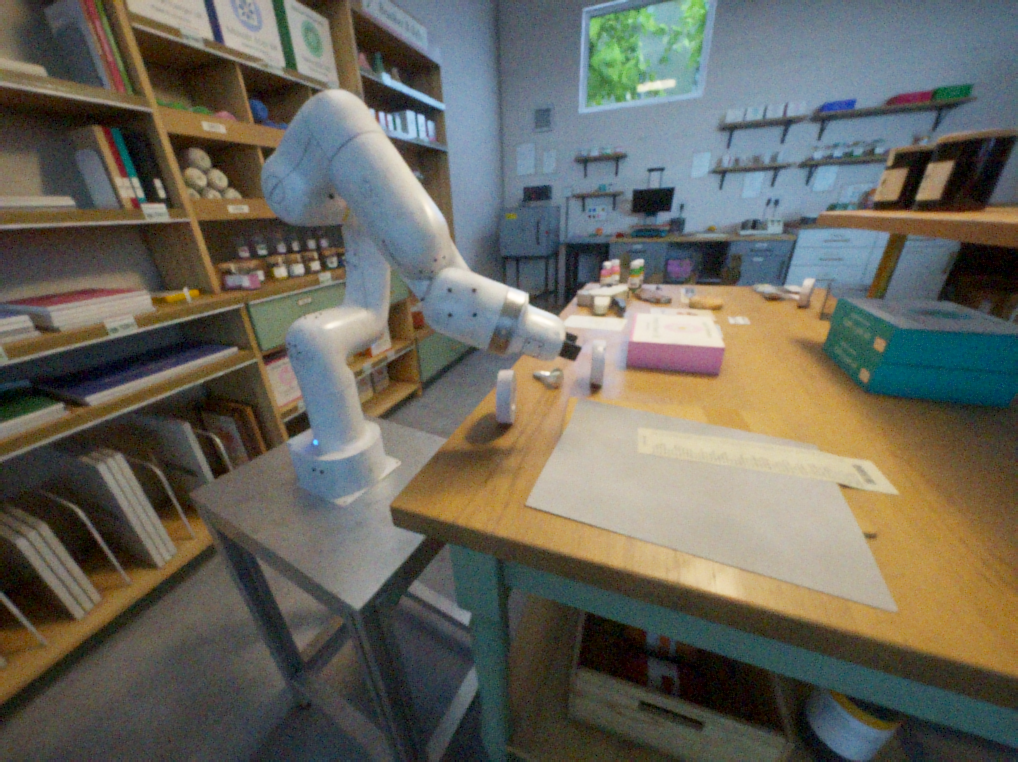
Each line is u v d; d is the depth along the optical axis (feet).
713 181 11.645
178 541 4.159
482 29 11.139
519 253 12.503
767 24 9.836
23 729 2.866
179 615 3.693
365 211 1.254
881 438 1.443
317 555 1.622
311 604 3.744
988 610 0.828
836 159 9.952
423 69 8.178
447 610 3.149
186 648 3.395
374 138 1.226
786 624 0.855
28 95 3.033
